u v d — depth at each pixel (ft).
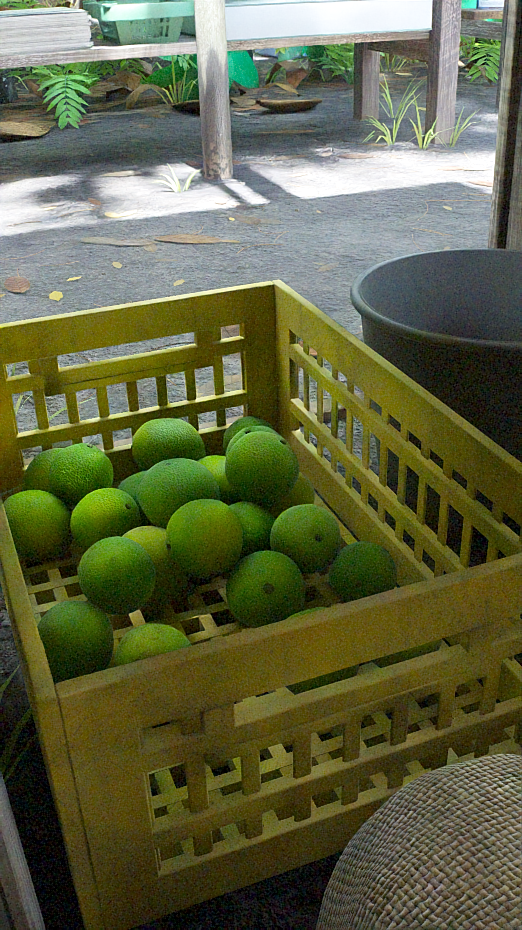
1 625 2.009
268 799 1.310
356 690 1.271
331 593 2.004
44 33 5.561
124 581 1.754
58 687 1.090
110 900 1.284
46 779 1.627
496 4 8.257
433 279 2.472
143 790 1.204
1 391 2.226
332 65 9.427
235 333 3.458
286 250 4.406
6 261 4.402
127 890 1.287
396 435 1.913
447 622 1.276
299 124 7.545
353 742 1.333
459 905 0.766
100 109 8.604
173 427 2.191
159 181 5.768
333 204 5.162
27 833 1.526
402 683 1.301
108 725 1.127
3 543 1.361
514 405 1.980
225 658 1.150
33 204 5.399
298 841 1.383
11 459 2.319
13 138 7.296
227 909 1.393
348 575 1.872
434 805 0.899
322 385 2.210
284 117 7.883
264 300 2.378
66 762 1.130
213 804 1.293
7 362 2.199
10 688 1.834
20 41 5.534
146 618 1.993
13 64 5.549
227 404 2.483
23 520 2.038
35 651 1.148
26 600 1.239
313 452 2.382
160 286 3.993
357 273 4.067
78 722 1.107
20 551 2.077
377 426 1.969
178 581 1.929
